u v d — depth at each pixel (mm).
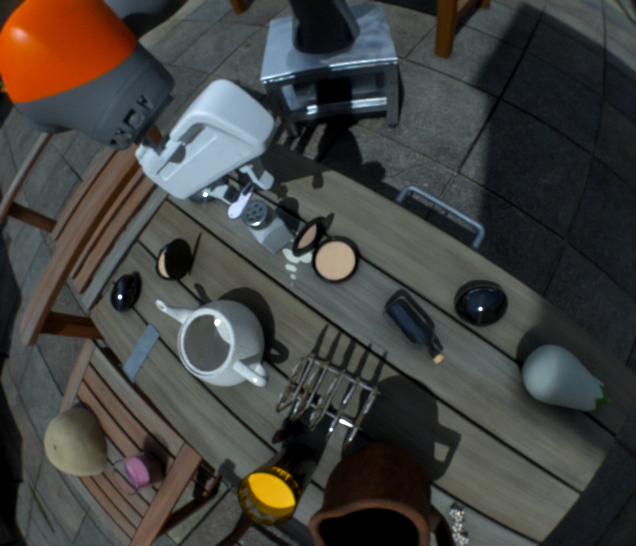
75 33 149
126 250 748
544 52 1019
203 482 835
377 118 1122
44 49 136
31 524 1111
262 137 246
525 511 304
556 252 852
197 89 1432
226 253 509
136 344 512
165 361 492
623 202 804
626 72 870
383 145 1088
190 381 472
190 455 543
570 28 1012
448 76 1110
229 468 424
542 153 932
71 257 487
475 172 981
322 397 305
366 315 432
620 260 774
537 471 317
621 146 838
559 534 599
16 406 1310
